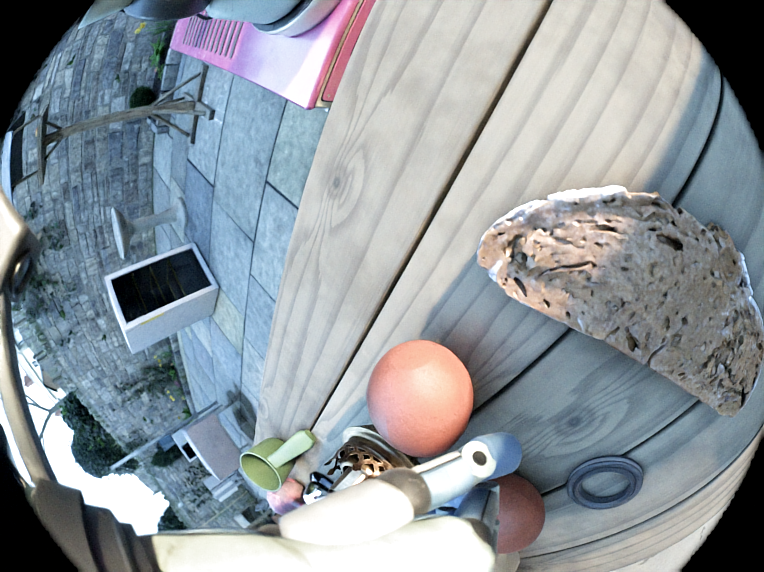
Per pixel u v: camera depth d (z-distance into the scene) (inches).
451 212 5.94
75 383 117.73
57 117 46.58
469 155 5.30
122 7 4.52
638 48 2.44
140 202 106.52
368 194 6.92
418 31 4.63
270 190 57.35
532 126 4.36
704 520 2.83
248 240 68.63
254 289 74.60
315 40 12.48
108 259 107.37
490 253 5.18
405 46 4.94
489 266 5.25
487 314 6.27
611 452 5.27
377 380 6.05
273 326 11.77
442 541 2.18
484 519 2.71
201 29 17.54
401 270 7.41
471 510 2.92
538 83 3.95
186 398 211.67
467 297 6.42
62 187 66.59
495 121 4.71
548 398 5.99
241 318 86.25
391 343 8.25
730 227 2.51
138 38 54.14
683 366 3.38
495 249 5.11
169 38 59.88
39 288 75.27
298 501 16.71
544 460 6.54
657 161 3.21
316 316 9.77
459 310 6.65
